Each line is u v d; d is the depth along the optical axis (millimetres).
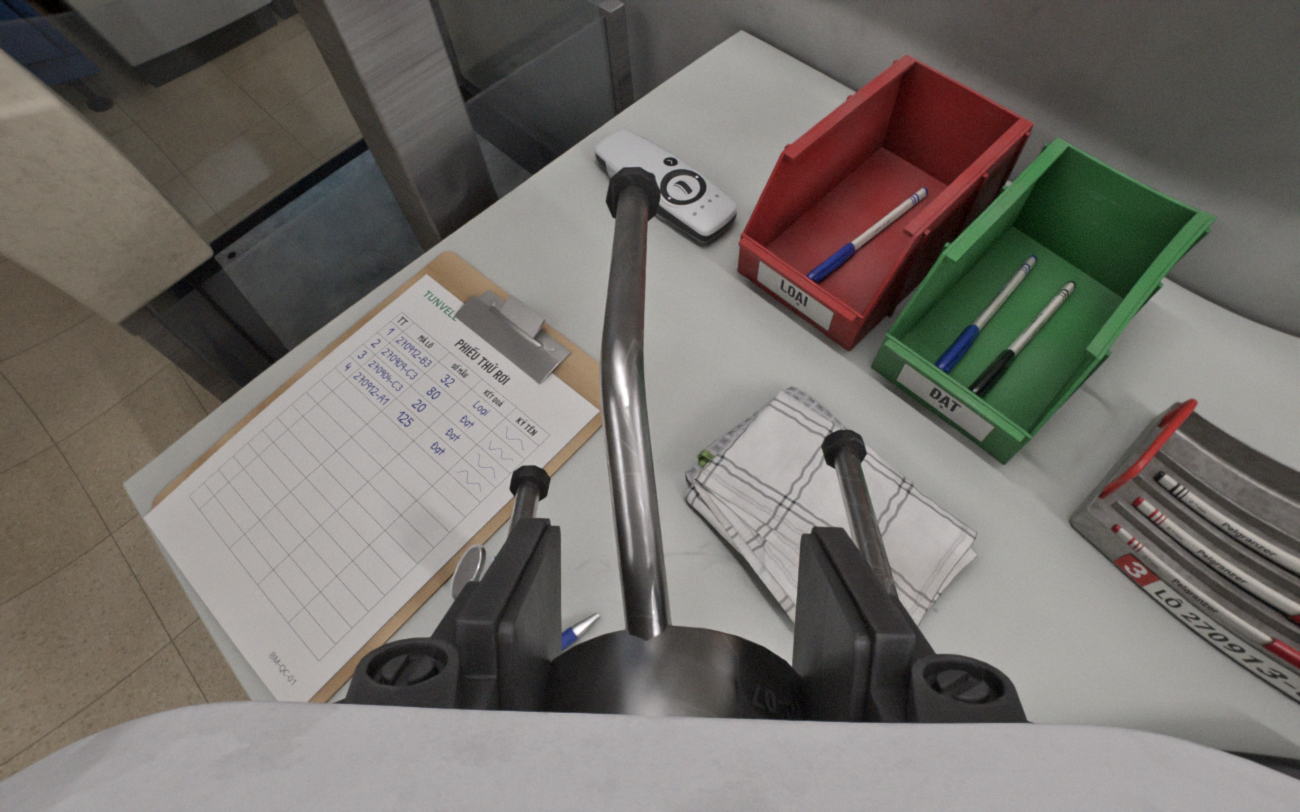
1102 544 439
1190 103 460
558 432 509
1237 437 476
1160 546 439
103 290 549
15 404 1508
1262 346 508
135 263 554
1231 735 396
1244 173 467
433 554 473
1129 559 425
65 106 469
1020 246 560
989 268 551
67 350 1571
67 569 1320
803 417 470
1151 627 423
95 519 1366
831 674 97
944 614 437
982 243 515
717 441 481
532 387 528
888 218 571
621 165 602
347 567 473
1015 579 443
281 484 504
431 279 583
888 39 597
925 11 550
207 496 504
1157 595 423
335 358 552
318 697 435
